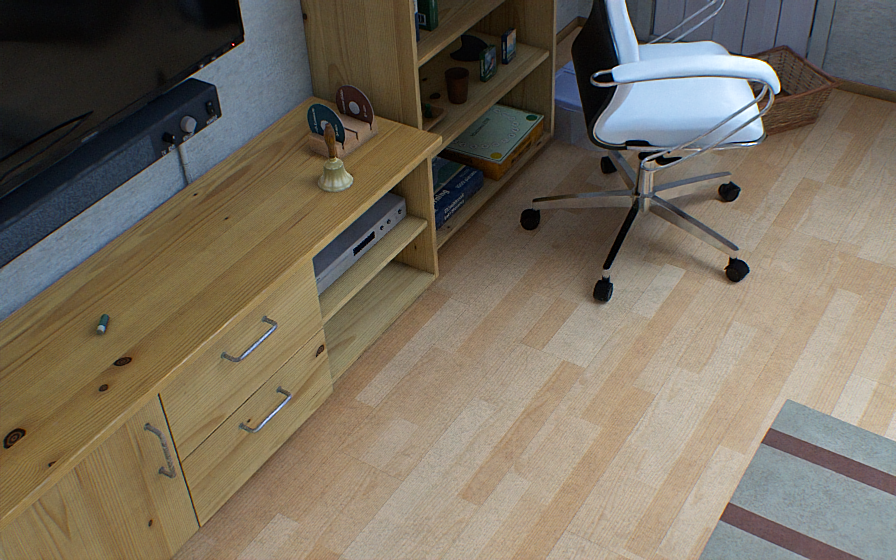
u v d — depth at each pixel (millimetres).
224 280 2277
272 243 2367
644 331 2869
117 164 2257
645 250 3129
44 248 2292
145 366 2088
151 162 2343
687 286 3000
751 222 3207
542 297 2992
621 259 3102
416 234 2811
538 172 3454
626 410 2657
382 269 2976
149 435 2097
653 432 2599
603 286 2935
